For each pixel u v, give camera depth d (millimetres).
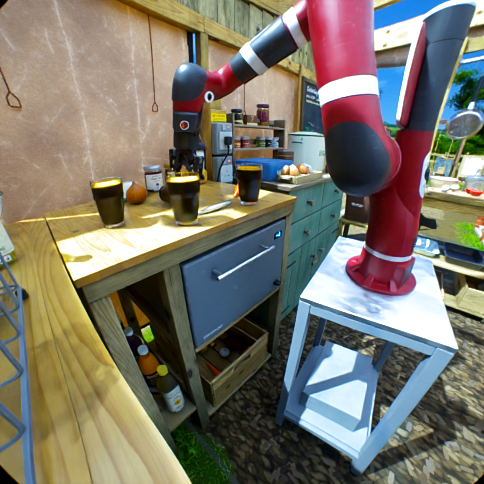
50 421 149
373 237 549
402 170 464
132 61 777
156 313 778
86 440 140
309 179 1111
